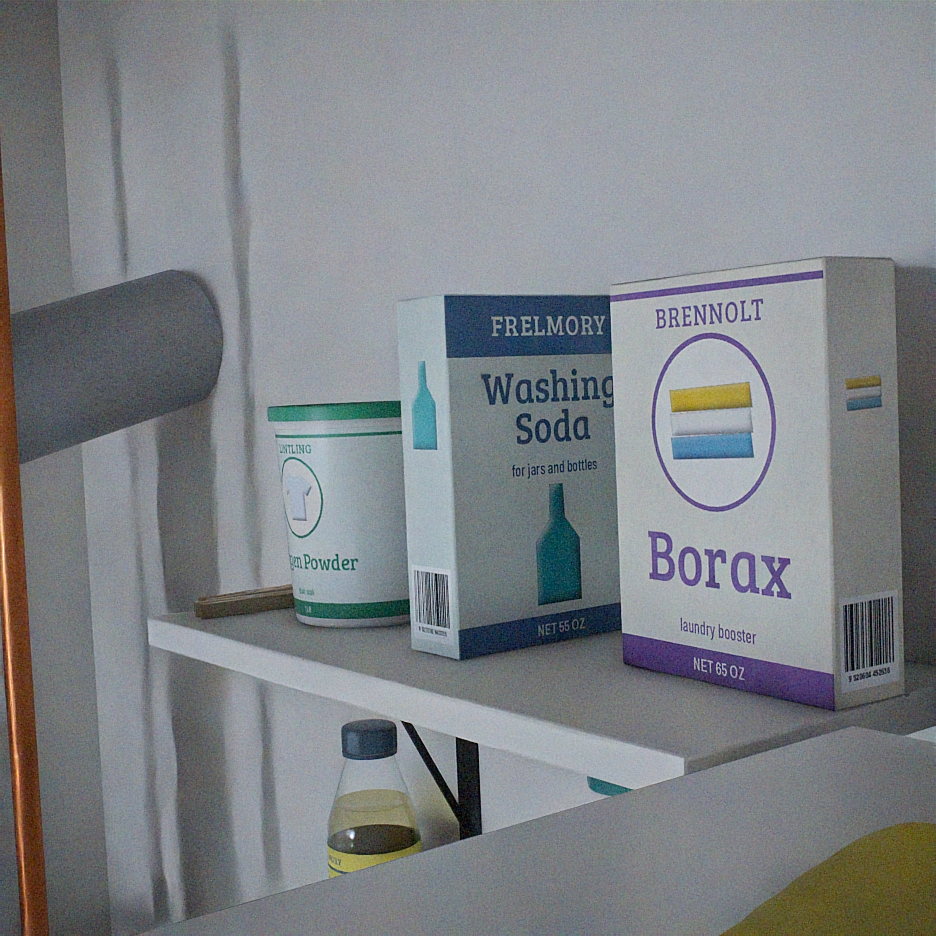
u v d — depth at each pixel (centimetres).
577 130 83.5
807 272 57.3
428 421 72.4
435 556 72.8
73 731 150.2
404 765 103.5
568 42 83.6
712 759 52.8
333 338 107.4
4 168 144.4
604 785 67.5
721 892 37.6
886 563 59.1
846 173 68.1
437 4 93.8
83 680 150.8
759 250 72.9
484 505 72.4
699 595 64.1
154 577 137.3
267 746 120.7
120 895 150.4
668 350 64.8
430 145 95.5
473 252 92.5
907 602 67.0
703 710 59.0
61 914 149.8
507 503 73.3
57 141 147.8
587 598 76.8
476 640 72.3
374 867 40.8
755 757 50.7
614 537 77.9
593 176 82.7
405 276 99.0
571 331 75.7
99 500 147.2
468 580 71.9
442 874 40.0
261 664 78.2
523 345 73.7
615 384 68.2
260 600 90.6
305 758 115.5
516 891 38.4
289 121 110.4
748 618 61.5
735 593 62.1
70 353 113.9
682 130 76.7
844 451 57.5
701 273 62.7
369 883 39.5
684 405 64.1
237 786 125.9
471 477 71.9
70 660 149.9
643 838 42.3
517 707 61.0
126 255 137.3
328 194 106.5
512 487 73.5
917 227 65.1
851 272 57.4
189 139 124.7
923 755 50.0
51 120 147.3
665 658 66.5
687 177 76.6
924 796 45.2
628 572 68.4
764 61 71.7
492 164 90.2
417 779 102.2
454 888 38.8
